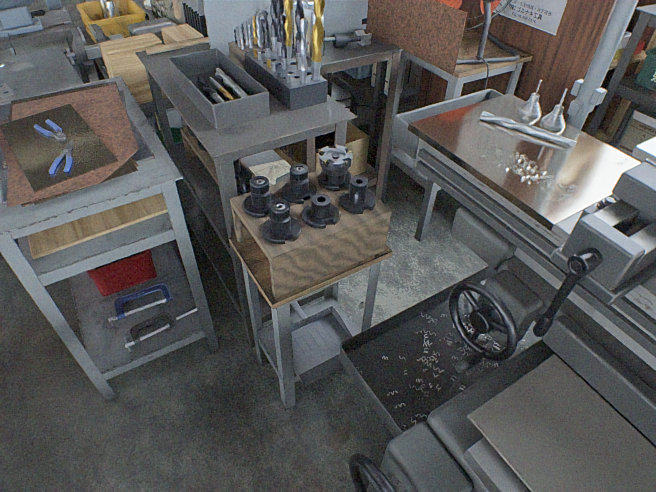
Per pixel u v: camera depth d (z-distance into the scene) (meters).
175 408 1.640
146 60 1.625
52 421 1.584
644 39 1.939
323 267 1.197
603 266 0.726
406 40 1.717
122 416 1.609
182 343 1.686
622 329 0.831
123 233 1.308
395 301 2.039
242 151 1.221
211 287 2.077
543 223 0.924
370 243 1.245
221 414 1.628
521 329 0.983
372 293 1.442
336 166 1.200
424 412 1.134
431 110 1.310
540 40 1.819
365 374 1.211
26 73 1.864
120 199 1.174
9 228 1.041
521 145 1.126
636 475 0.757
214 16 1.543
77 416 1.602
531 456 0.784
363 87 2.631
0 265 2.146
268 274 1.229
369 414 1.642
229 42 1.599
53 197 1.085
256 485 1.451
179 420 1.606
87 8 2.537
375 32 1.862
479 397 0.929
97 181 1.128
